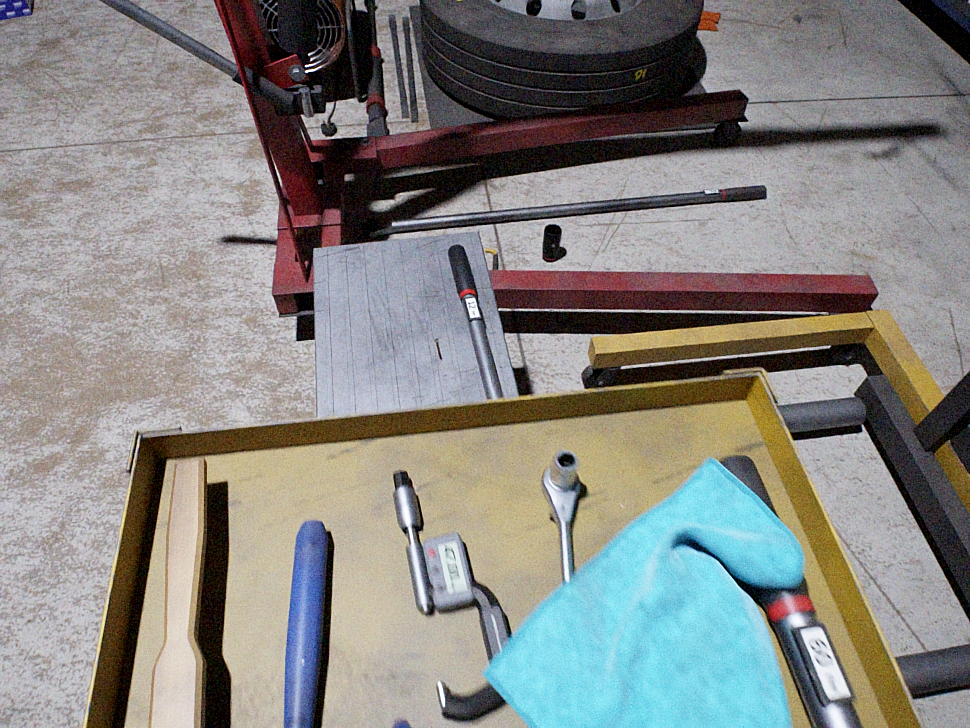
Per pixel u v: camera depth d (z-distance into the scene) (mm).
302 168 1596
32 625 1258
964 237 2003
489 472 526
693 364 1680
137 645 440
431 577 458
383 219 1994
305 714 401
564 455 486
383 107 2292
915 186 2153
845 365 1688
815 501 481
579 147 2237
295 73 1388
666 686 405
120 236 1932
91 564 1335
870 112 2419
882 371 1547
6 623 1258
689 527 425
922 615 1302
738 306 1622
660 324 1760
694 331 1537
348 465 527
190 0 2867
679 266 1896
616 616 449
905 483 1418
